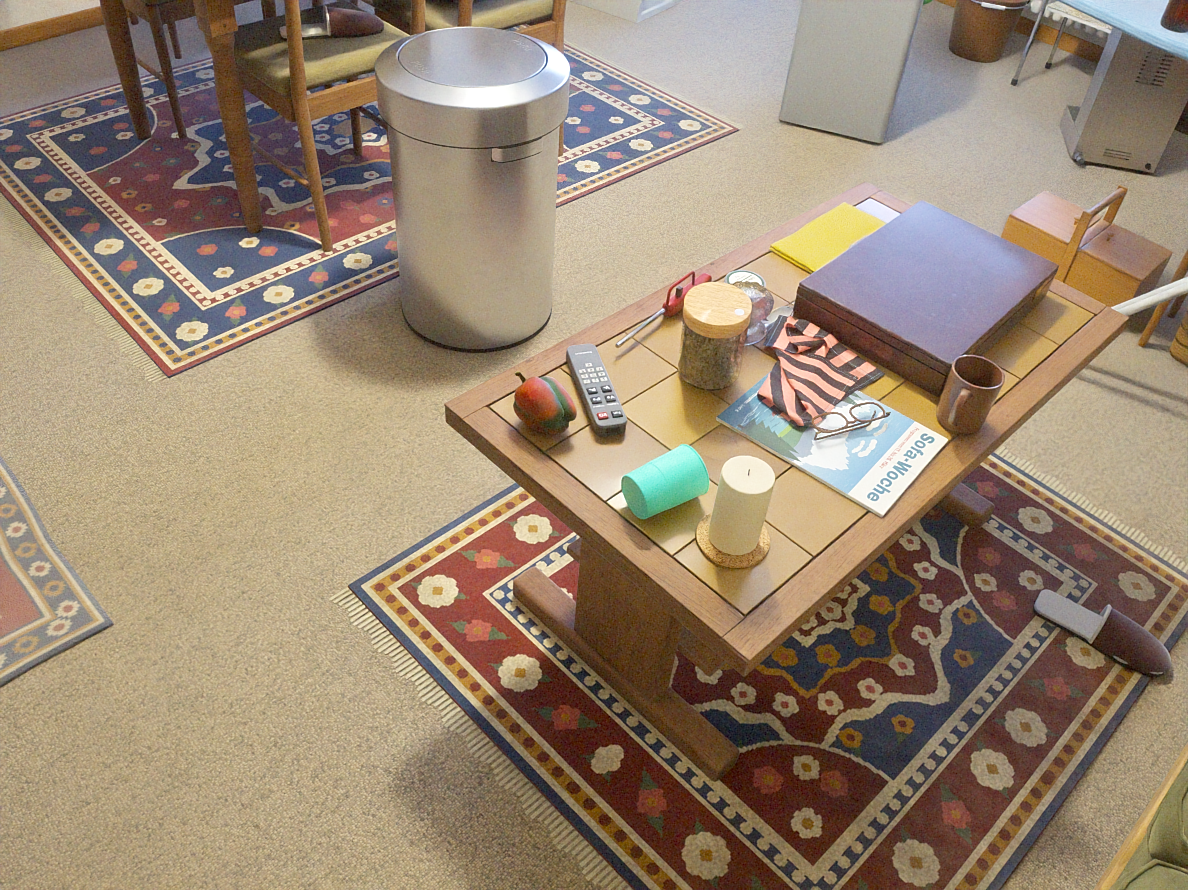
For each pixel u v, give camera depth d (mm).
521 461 1395
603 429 1431
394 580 1873
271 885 1453
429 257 2222
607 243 2772
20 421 2117
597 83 3515
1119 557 2036
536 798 1583
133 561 1869
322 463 2089
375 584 1863
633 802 1584
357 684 1713
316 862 1484
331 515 1987
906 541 2030
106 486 2000
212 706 1661
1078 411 2383
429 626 1803
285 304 2465
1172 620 1922
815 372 1558
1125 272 2543
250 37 2494
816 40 3161
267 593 1838
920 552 2011
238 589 1840
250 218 2648
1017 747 1698
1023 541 2051
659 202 2954
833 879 1511
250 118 3166
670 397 1516
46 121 3083
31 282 2479
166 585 1834
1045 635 1878
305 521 1971
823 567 1292
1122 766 1688
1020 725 1730
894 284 1657
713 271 1771
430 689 1714
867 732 1703
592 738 1662
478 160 2031
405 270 2320
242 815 1528
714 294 1469
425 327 2377
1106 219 2734
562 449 1419
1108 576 1996
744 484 1219
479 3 2751
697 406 1505
